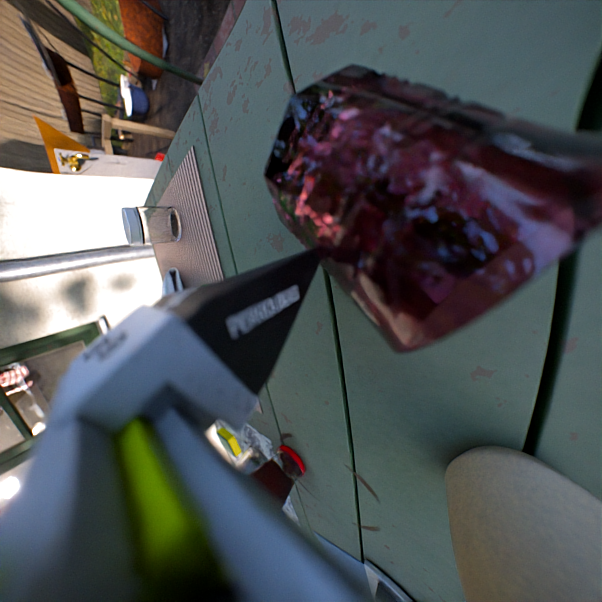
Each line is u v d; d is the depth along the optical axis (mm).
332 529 291
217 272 270
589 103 58
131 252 985
